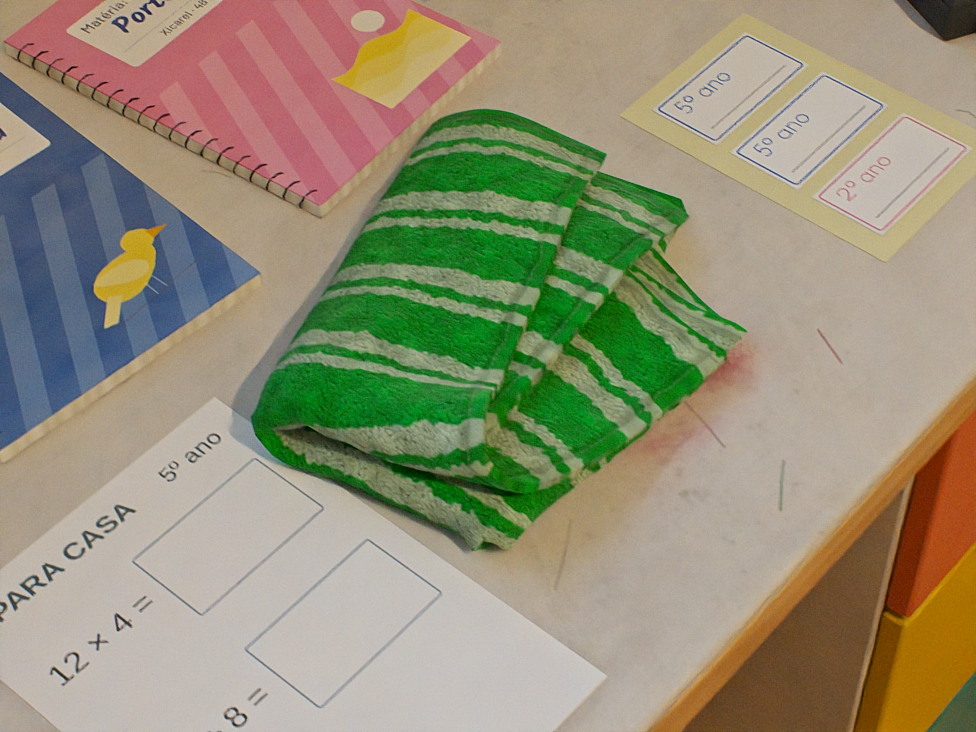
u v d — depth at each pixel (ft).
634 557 2.557
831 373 2.757
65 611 2.511
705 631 2.482
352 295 2.726
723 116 3.100
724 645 2.476
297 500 2.622
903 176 3.006
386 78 3.131
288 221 2.967
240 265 2.867
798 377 2.753
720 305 2.844
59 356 2.757
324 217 2.971
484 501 2.527
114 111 3.133
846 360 2.772
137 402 2.739
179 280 2.849
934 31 3.234
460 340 2.662
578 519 2.598
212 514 2.608
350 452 2.596
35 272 2.864
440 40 3.190
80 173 2.998
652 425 2.686
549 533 2.584
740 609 2.503
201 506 2.617
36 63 3.185
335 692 2.428
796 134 3.071
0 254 2.888
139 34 3.209
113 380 2.746
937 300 2.844
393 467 2.577
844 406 2.718
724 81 3.154
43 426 2.689
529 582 2.534
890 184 2.995
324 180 2.981
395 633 2.483
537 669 2.446
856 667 3.587
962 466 3.152
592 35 3.238
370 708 2.413
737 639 2.477
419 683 2.435
